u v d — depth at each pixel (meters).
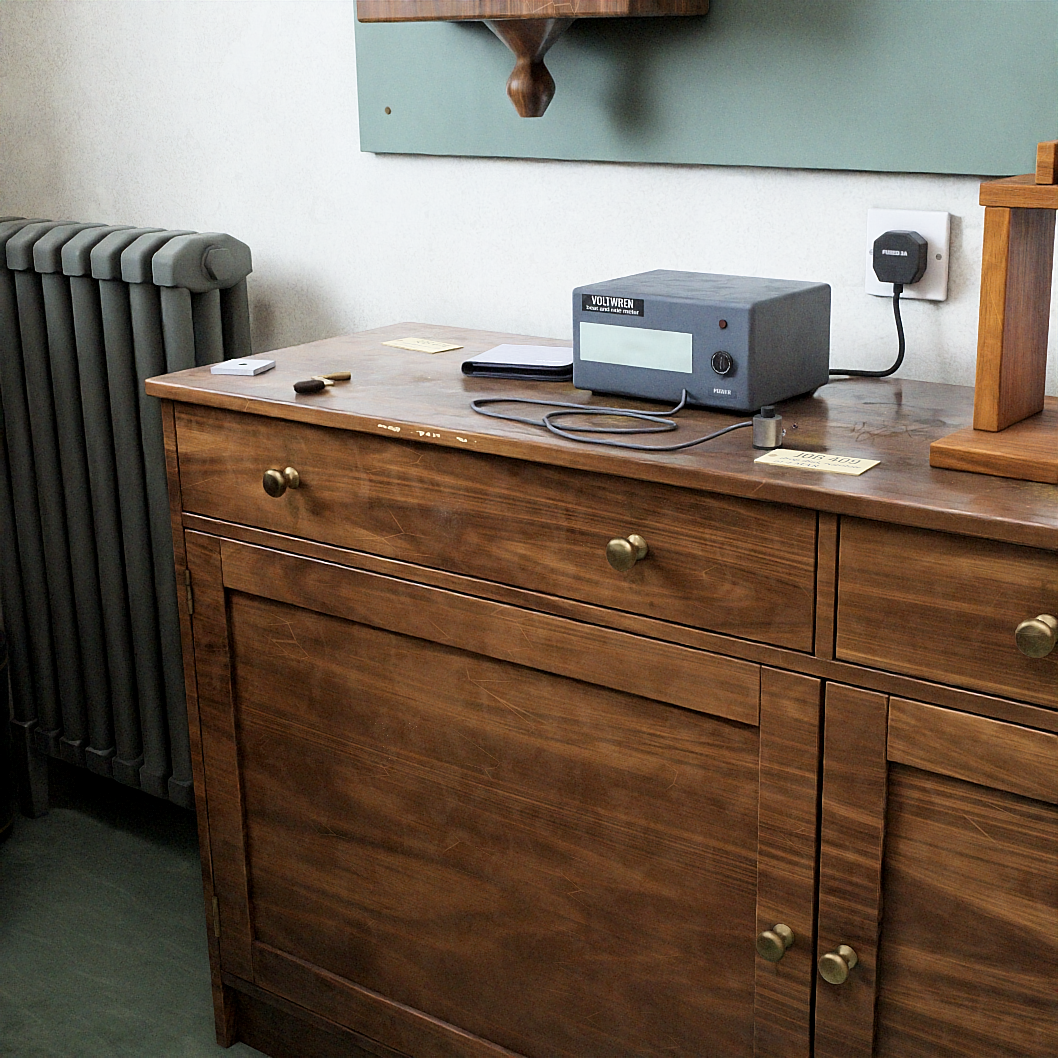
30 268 2.250
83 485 2.304
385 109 2.003
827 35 1.637
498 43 1.880
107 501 2.271
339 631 1.683
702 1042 1.517
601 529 1.438
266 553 1.711
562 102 1.846
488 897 1.643
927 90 1.588
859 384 1.643
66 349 2.249
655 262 1.845
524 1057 1.664
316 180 2.128
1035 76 1.523
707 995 1.500
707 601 1.387
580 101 1.832
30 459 2.372
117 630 2.323
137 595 2.271
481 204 1.974
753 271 1.772
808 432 1.456
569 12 1.640
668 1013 1.534
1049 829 1.253
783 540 1.328
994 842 1.285
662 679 1.436
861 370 1.678
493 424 1.510
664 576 1.408
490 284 1.995
